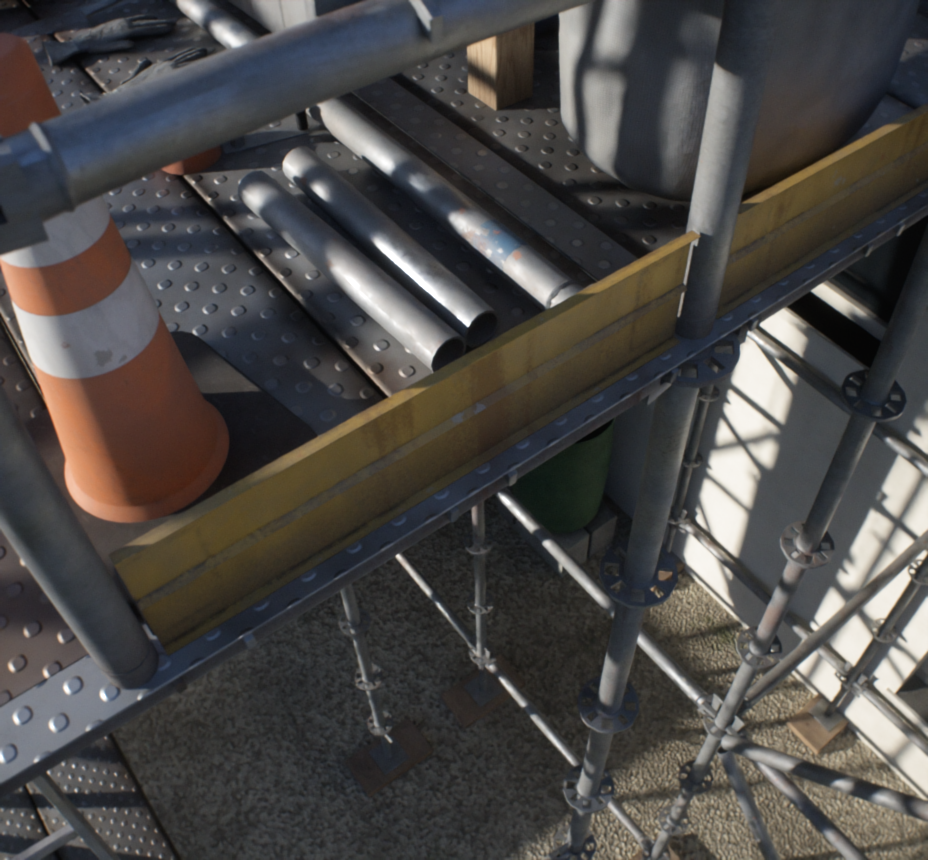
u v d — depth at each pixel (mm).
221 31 1467
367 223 1121
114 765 2721
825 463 4024
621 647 1616
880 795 2188
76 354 743
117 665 752
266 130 1337
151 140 491
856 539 4084
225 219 1206
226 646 814
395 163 1203
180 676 807
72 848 2552
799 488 4253
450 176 1255
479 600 4194
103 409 786
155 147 495
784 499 4384
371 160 1236
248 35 1432
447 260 1143
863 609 4268
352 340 1056
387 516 901
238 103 511
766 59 799
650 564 1412
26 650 808
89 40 1509
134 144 487
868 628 4301
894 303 3538
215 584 805
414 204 1216
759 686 2893
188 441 866
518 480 5084
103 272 718
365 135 1243
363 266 1066
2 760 740
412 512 906
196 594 797
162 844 2570
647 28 1007
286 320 1079
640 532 1354
